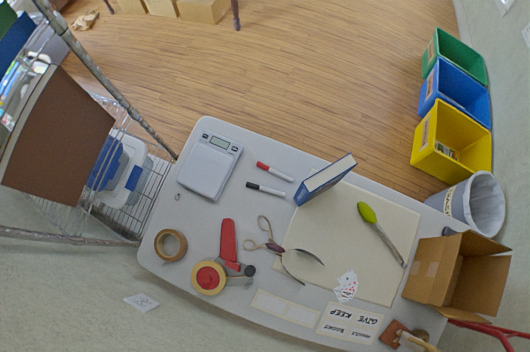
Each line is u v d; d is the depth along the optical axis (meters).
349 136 1.709
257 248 0.818
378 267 0.797
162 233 0.780
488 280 0.585
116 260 0.804
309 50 1.894
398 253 0.780
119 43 1.967
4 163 0.328
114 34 2.008
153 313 0.565
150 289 0.725
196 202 0.854
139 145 0.905
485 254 0.646
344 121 1.736
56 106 0.424
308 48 1.900
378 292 0.775
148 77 1.842
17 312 0.215
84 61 0.418
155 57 1.895
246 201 0.855
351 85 1.813
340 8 2.051
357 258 0.807
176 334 0.514
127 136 0.915
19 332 0.182
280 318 0.759
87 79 1.870
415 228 0.828
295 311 0.763
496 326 0.674
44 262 0.430
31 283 0.317
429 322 0.733
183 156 0.894
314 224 0.836
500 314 0.759
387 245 0.808
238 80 1.817
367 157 1.672
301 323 0.753
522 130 1.009
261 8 2.031
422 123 1.587
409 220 0.836
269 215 0.844
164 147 0.960
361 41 1.938
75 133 0.520
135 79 1.842
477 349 0.779
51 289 0.357
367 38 1.951
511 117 1.143
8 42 0.224
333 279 0.790
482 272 0.634
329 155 1.674
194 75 1.834
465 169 1.294
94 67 0.454
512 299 0.725
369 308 0.761
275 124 1.727
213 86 1.806
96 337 0.320
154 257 0.805
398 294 0.770
